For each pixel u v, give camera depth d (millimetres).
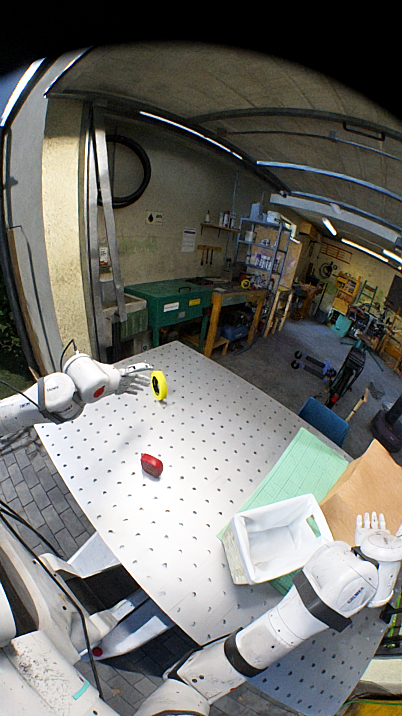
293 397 2279
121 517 552
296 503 455
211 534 534
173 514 568
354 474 482
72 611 220
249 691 567
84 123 270
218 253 2340
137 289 1715
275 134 346
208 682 181
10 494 1311
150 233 1631
